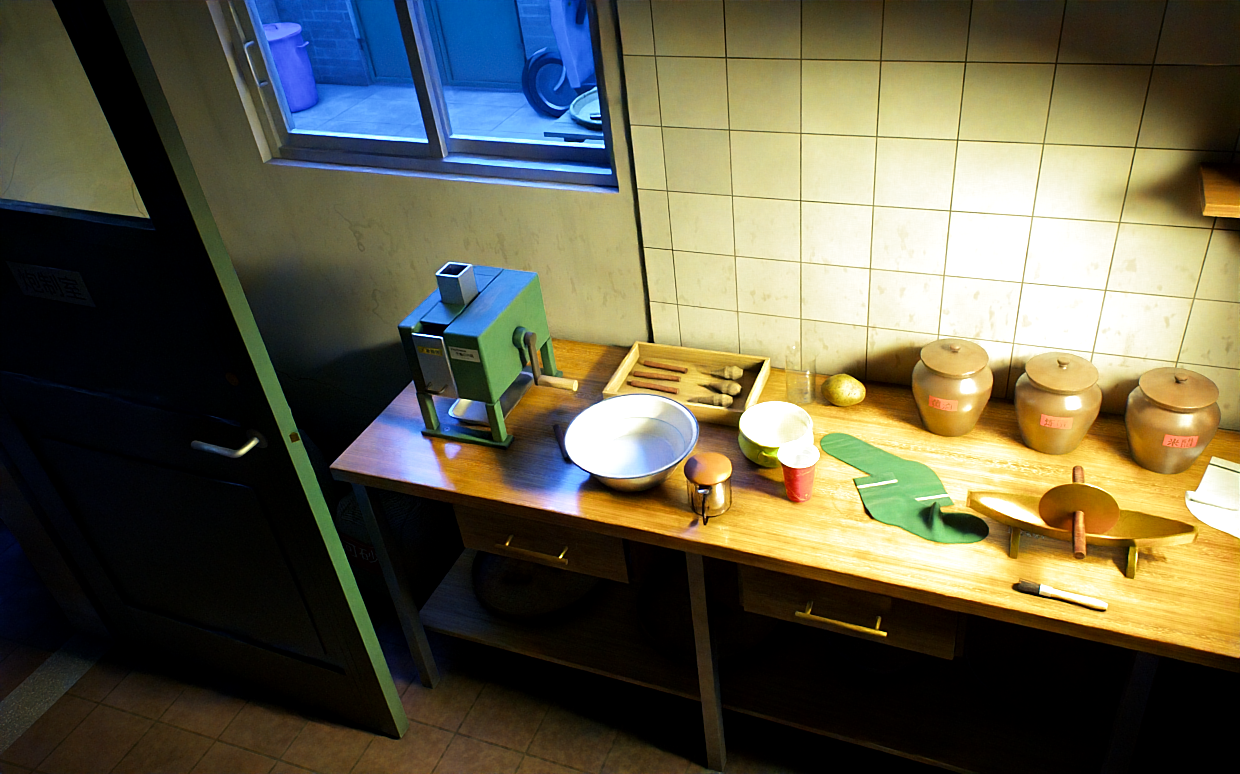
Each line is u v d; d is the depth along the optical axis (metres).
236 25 2.393
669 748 2.455
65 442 2.343
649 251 2.283
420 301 2.660
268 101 2.509
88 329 2.035
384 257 2.613
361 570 2.873
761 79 1.950
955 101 1.843
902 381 2.241
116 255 1.854
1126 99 1.740
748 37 1.912
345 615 2.286
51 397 2.231
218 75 2.457
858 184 2.004
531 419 2.265
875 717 2.228
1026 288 2.006
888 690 2.283
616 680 2.633
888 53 1.836
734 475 2.042
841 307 2.185
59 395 2.212
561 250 2.386
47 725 2.699
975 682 2.282
